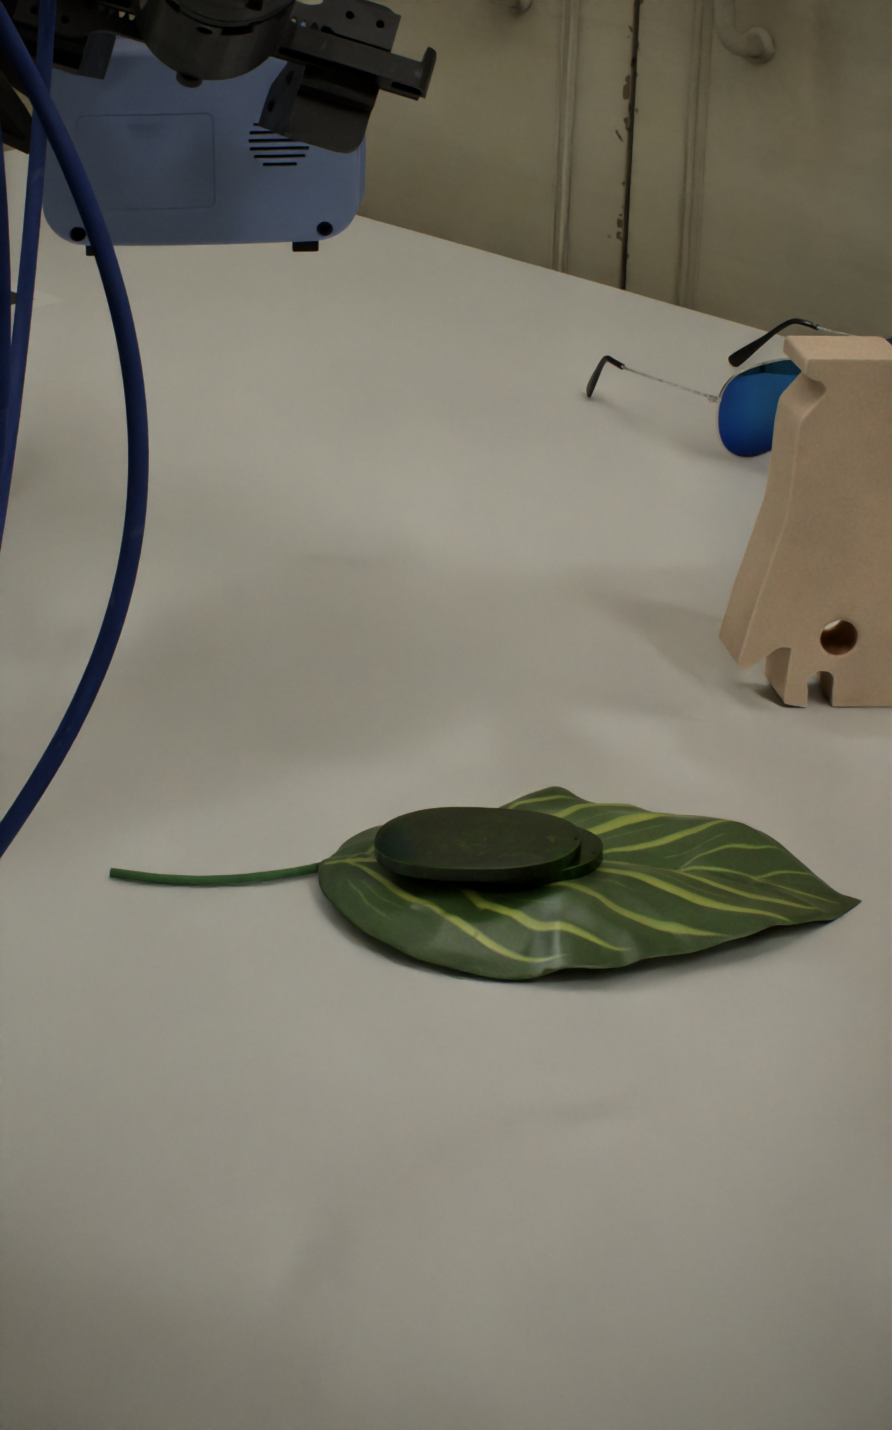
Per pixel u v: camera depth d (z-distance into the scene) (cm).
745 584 127.0
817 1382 85.3
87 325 172.4
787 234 185.5
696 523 146.7
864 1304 88.8
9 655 130.1
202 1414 83.3
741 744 124.1
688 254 190.9
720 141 187.0
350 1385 84.7
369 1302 88.4
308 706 126.2
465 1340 86.8
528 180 198.0
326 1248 90.9
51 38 104.0
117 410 159.2
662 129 189.7
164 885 111.6
